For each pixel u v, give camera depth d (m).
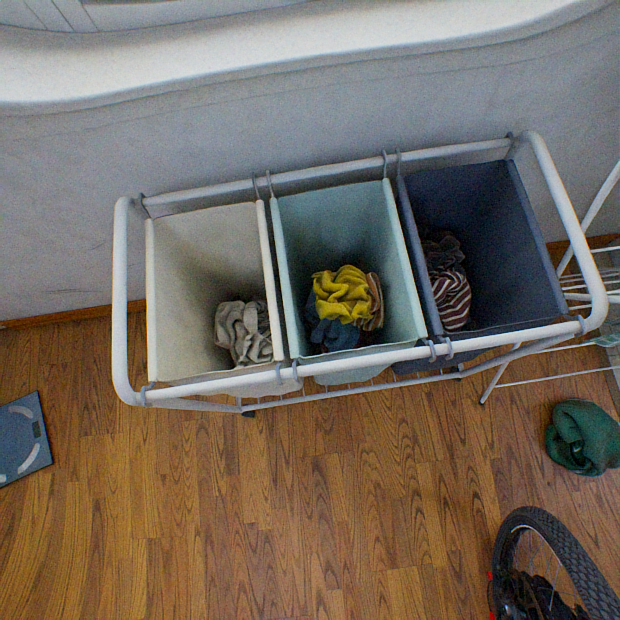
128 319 1.492
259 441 1.326
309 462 1.295
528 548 1.171
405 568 1.181
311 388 1.366
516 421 1.287
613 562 1.155
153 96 0.570
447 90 0.647
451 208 0.866
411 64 0.573
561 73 0.639
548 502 1.205
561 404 1.240
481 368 1.051
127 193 0.811
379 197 0.754
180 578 1.214
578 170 0.932
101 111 0.580
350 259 1.042
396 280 0.772
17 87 0.528
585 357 1.330
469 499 1.227
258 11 0.545
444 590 1.154
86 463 1.341
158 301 0.704
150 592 1.207
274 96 0.620
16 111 0.533
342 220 0.840
